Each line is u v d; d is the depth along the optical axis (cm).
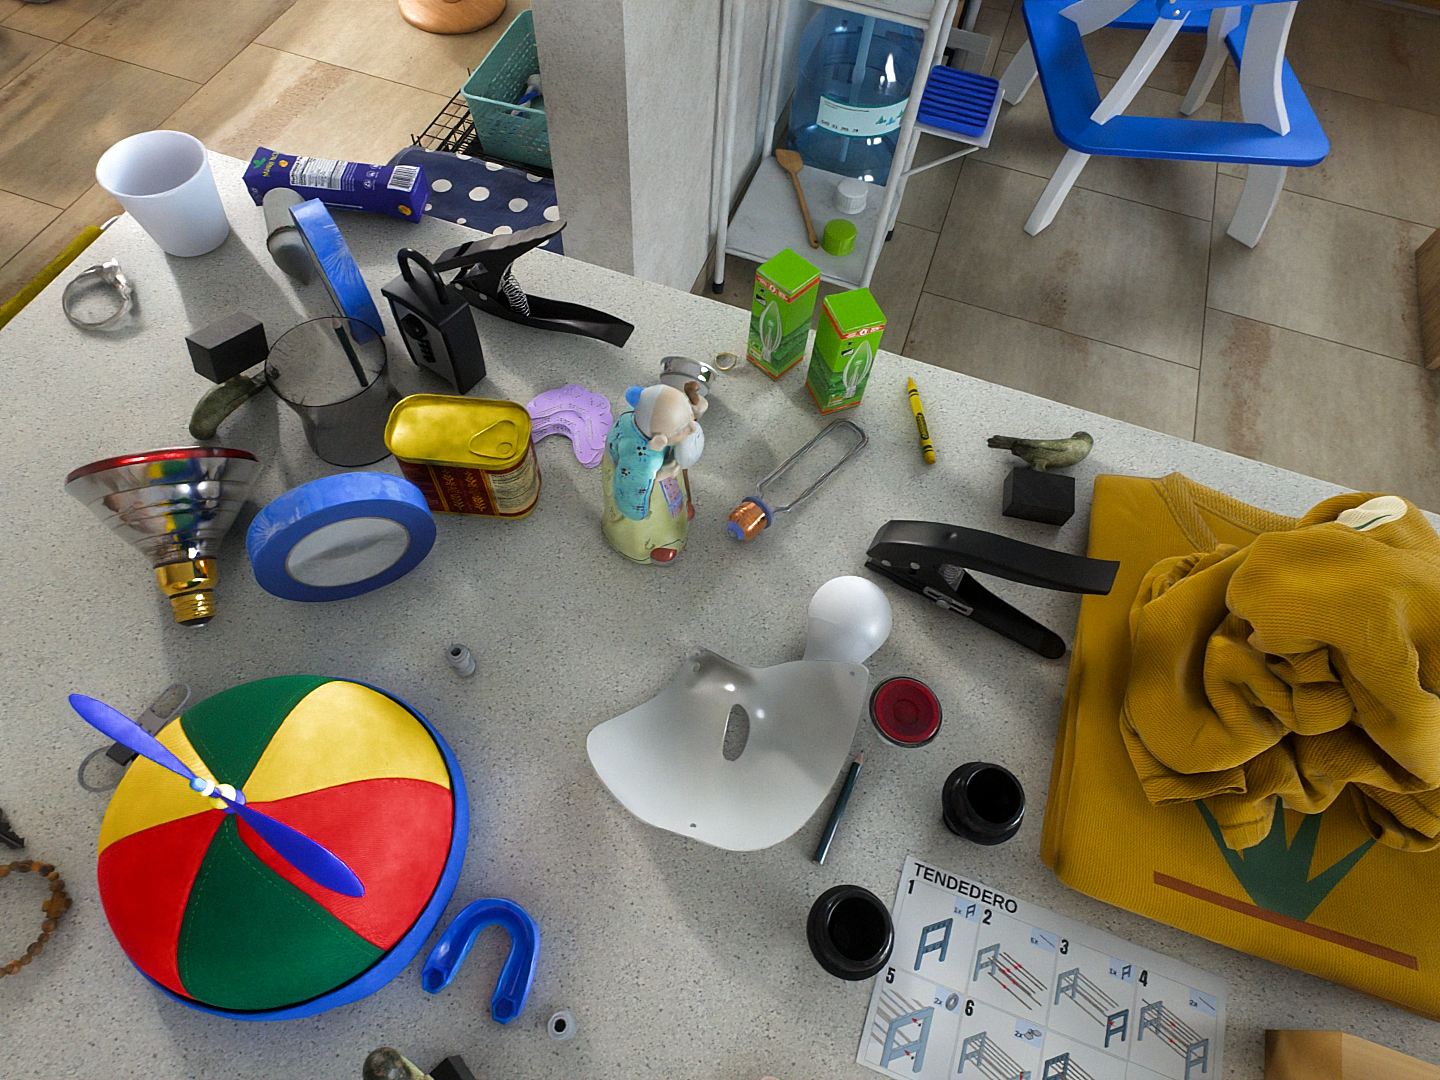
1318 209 209.6
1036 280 192.6
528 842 56.6
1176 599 57.5
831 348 69.2
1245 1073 52.0
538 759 59.4
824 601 60.9
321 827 46.5
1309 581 49.3
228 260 81.1
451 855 53.1
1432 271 193.9
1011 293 190.2
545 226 69.4
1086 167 213.3
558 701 61.5
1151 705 55.6
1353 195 212.9
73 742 58.4
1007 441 72.8
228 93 210.9
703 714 60.8
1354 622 47.4
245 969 45.1
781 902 55.6
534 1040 51.1
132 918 45.1
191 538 60.5
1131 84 178.5
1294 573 50.1
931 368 78.8
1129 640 61.8
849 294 67.9
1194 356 183.5
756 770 58.6
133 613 63.2
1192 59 238.9
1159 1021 53.2
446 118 210.3
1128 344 184.3
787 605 66.2
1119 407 175.5
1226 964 55.0
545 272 82.4
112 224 82.7
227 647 62.3
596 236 132.8
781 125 209.9
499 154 189.1
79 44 217.4
